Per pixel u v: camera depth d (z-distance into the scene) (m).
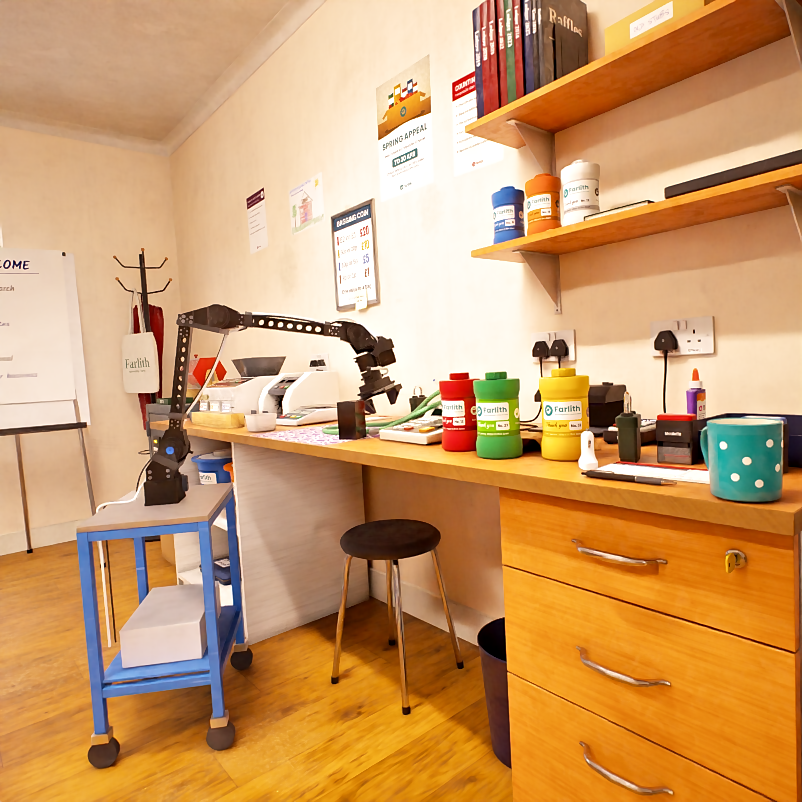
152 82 3.007
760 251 1.195
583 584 0.899
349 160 2.284
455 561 1.998
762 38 1.128
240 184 3.058
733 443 0.678
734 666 0.733
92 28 2.520
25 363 2.953
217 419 2.051
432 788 1.290
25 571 2.964
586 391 1.019
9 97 3.080
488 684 1.356
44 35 2.552
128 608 2.407
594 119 1.458
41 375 2.980
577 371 1.557
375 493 2.335
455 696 1.641
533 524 0.966
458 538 1.976
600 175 1.458
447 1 1.811
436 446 1.291
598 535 0.871
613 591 0.859
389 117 2.073
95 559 3.100
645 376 1.410
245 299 3.128
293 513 2.125
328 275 2.471
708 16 1.043
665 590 0.796
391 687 1.705
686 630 0.778
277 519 2.083
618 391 1.324
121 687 1.415
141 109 3.300
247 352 3.164
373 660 1.868
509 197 1.499
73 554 3.213
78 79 2.936
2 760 1.470
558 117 1.447
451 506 1.990
